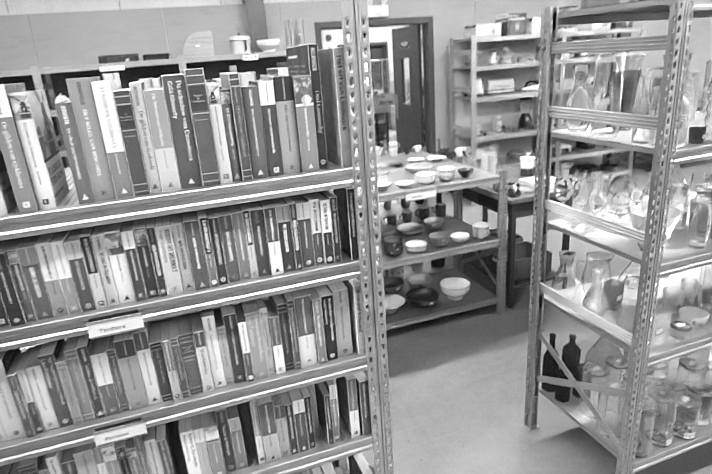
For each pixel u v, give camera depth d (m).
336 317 1.430
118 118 1.102
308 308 1.387
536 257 2.349
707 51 7.797
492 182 3.418
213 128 1.179
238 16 5.496
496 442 2.545
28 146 1.062
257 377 1.388
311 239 1.333
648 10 1.982
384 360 1.484
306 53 1.218
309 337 1.414
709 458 2.343
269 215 1.270
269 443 1.465
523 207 3.663
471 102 5.975
